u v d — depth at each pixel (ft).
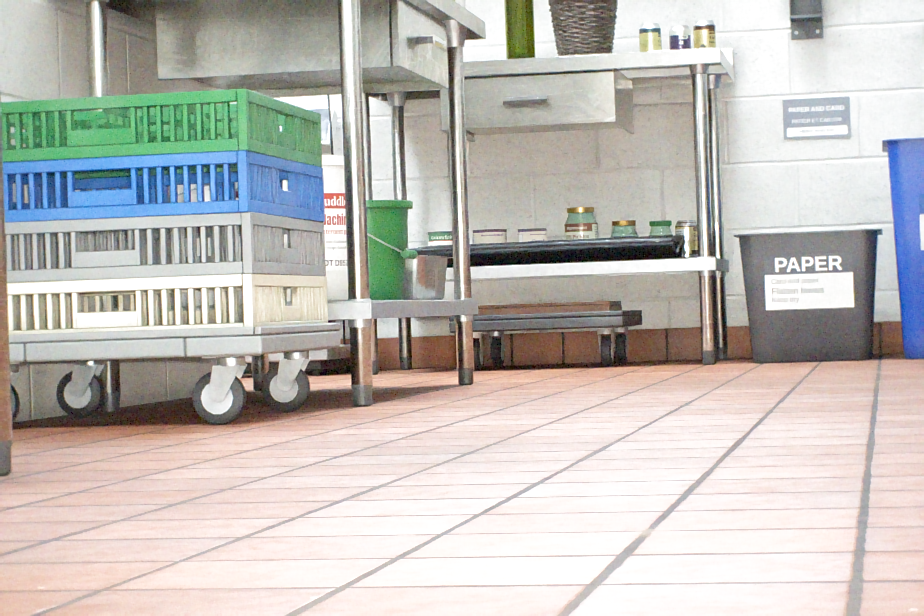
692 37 22.459
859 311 20.253
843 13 22.180
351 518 6.237
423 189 22.980
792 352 20.394
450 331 21.018
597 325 20.755
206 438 10.754
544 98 20.666
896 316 22.101
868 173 22.144
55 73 14.202
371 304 13.811
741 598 4.266
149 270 12.048
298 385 13.395
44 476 8.429
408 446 9.535
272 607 4.373
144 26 15.959
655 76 21.842
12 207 12.859
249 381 20.397
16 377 12.393
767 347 20.431
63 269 12.136
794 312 20.360
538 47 22.750
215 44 15.041
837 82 22.195
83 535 6.008
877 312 22.135
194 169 13.642
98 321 12.105
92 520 6.460
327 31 14.897
